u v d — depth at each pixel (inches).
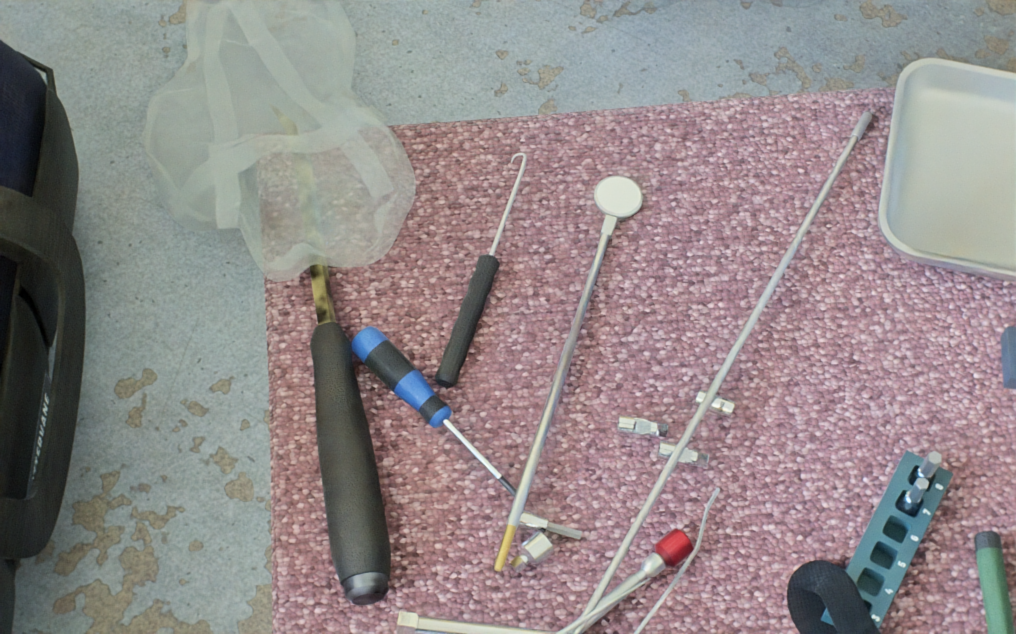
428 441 43.37
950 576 42.16
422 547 42.05
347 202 46.59
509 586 41.65
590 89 48.86
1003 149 48.04
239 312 45.13
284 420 43.52
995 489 43.28
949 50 49.93
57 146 42.49
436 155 47.40
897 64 49.63
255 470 43.06
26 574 41.59
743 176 47.42
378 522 41.11
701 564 42.08
